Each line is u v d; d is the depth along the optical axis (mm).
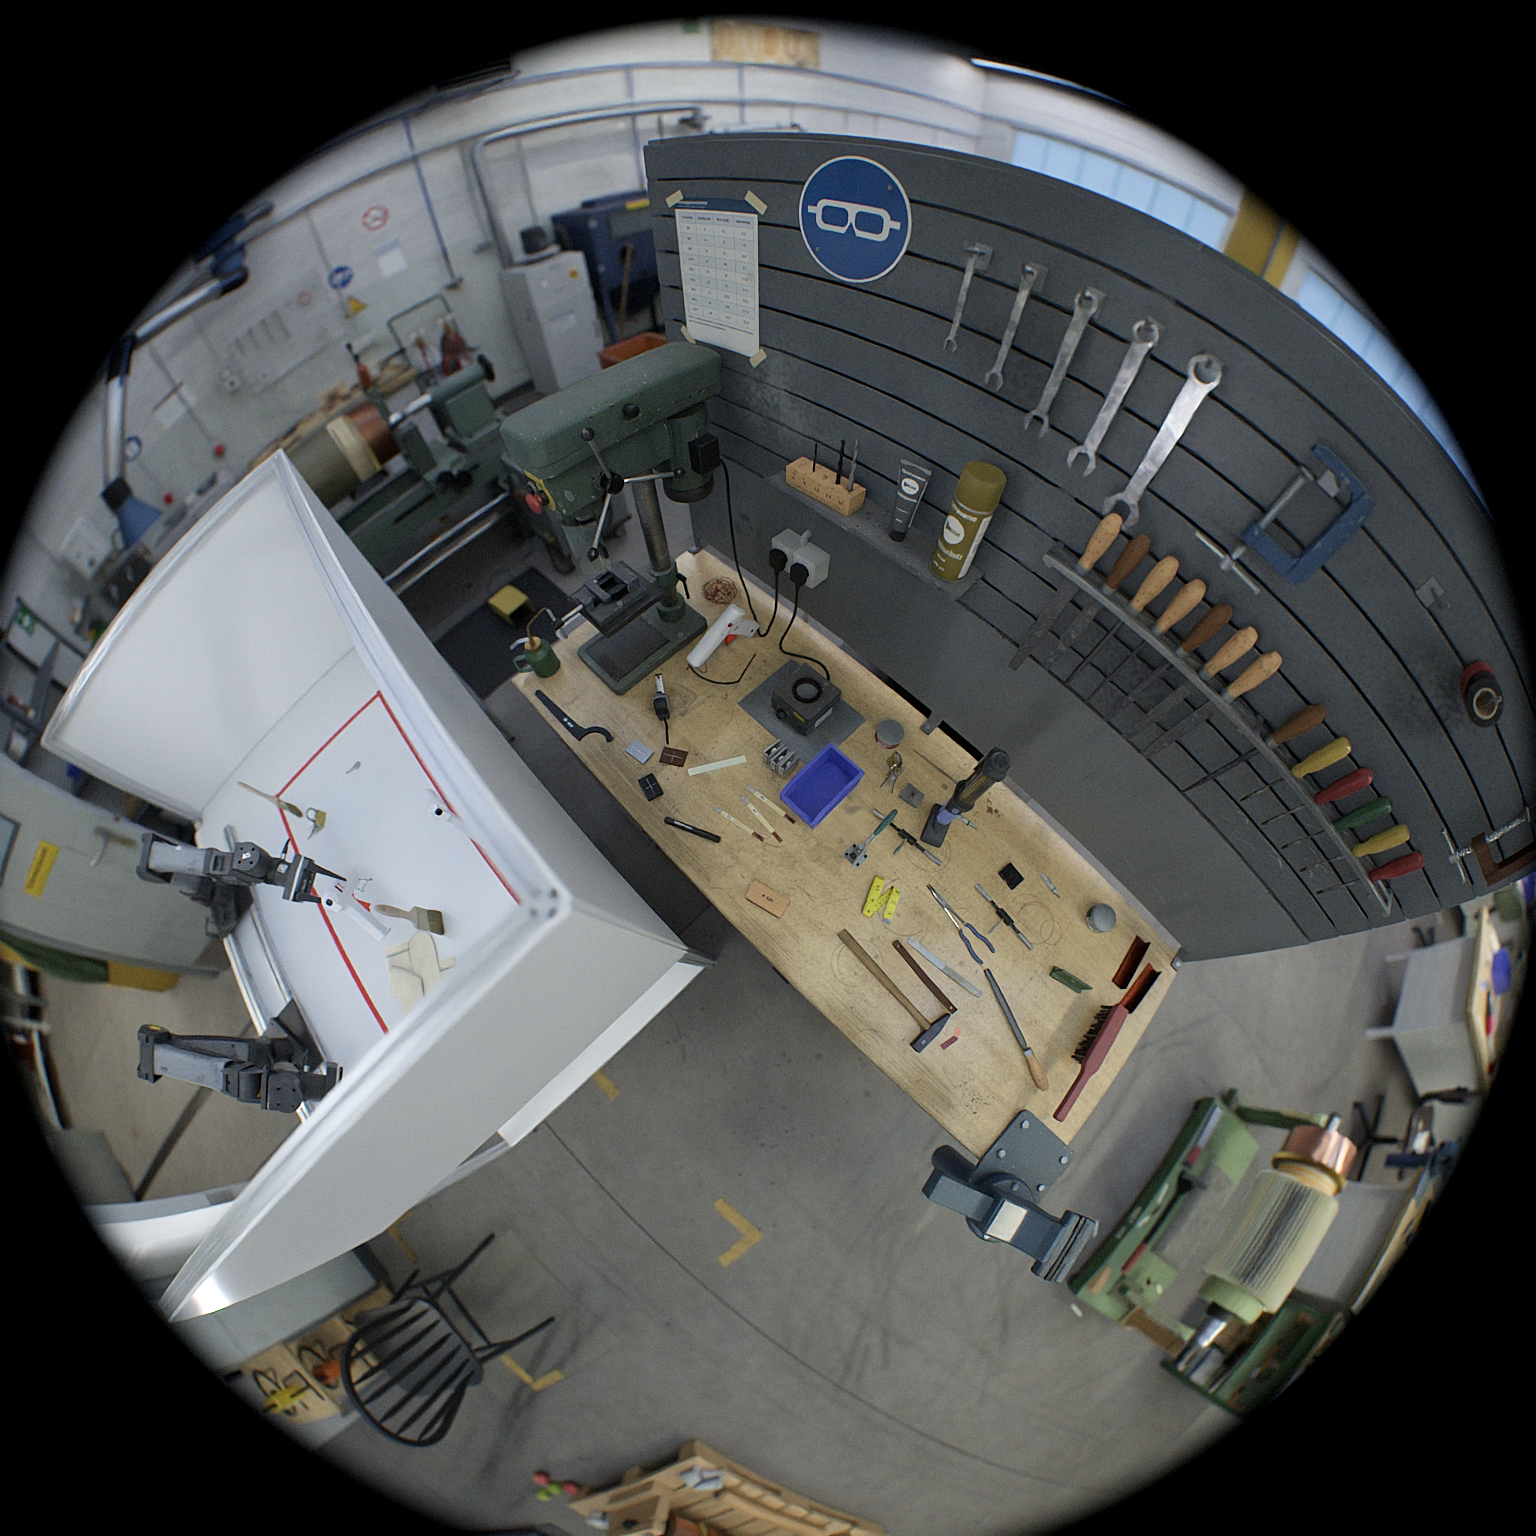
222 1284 246
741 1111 1632
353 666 1263
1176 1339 846
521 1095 768
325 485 1563
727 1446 1077
